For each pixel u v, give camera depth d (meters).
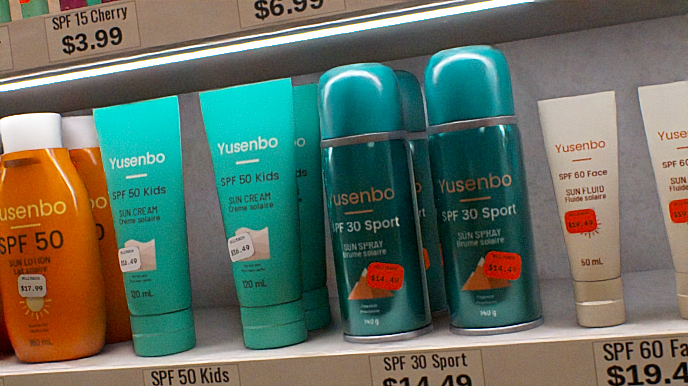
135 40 0.508
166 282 0.542
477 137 0.480
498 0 0.462
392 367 0.476
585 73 0.650
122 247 0.551
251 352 0.519
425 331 0.509
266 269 0.520
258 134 0.530
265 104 0.531
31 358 0.570
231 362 0.503
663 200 0.462
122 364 0.532
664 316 0.476
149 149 0.550
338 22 0.484
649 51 0.637
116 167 0.557
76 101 0.701
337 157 0.504
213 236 0.741
